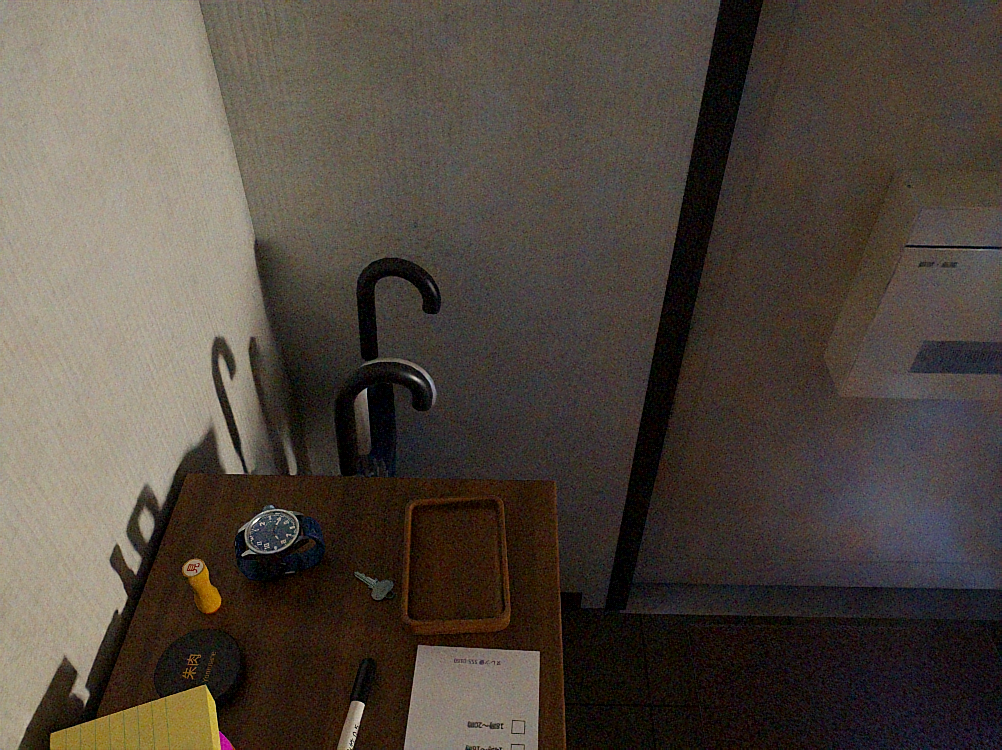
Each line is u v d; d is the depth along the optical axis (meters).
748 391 1.277
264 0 0.820
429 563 0.713
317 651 0.657
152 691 0.631
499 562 0.711
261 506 0.761
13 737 0.531
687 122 0.905
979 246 1.080
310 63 0.865
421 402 0.872
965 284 1.013
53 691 0.579
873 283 1.057
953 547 1.566
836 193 1.027
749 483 1.438
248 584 0.701
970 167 0.999
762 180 1.016
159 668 0.627
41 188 0.552
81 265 0.606
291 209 0.992
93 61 0.617
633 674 1.538
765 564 1.616
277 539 0.672
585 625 1.610
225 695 0.617
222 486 0.777
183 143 0.790
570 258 1.037
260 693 0.631
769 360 1.230
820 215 1.050
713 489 1.451
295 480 0.783
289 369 1.182
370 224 1.006
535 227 1.005
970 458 1.382
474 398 1.219
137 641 0.661
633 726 1.467
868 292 1.071
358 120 0.910
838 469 1.407
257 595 0.693
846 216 1.051
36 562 0.555
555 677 0.644
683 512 1.500
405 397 1.220
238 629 0.670
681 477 1.429
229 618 0.677
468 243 1.023
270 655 0.654
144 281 0.712
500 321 1.113
